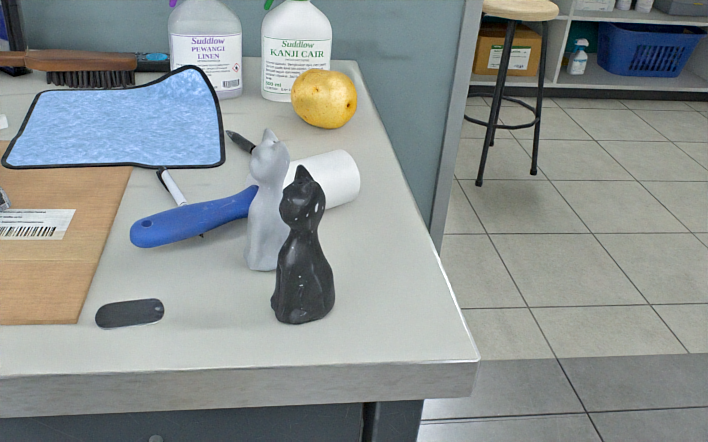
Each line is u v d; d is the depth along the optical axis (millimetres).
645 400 1645
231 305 503
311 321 494
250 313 497
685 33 3525
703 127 3324
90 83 856
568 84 3467
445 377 476
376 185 689
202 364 447
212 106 829
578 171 2764
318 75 774
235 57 840
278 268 484
